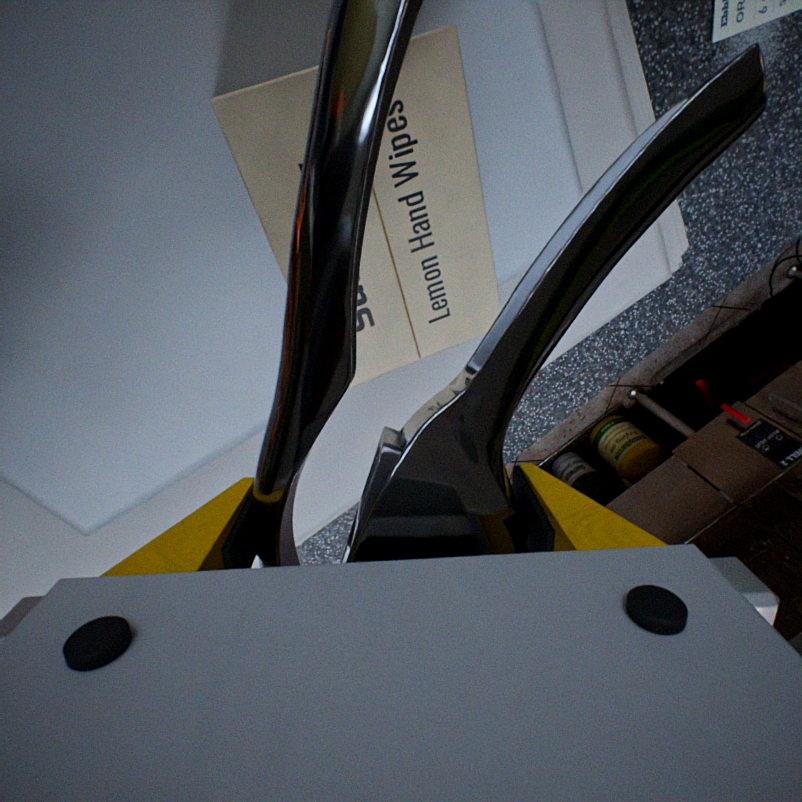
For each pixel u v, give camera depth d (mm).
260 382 345
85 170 257
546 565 63
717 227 410
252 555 125
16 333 284
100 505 354
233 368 334
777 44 347
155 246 284
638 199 111
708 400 1644
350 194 107
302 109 213
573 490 124
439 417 116
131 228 276
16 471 324
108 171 260
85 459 334
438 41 216
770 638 51
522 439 462
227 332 321
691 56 333
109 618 54
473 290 282
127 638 53
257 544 125
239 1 243
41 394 305
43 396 306
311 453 388
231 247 297
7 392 298
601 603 57
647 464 1605
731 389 1840
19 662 51
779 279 1703
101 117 249
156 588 61
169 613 57
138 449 342
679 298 436
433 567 64
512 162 324
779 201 417
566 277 113
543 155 328
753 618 54
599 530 105
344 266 110
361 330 272
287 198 228
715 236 414
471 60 287
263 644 53
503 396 117
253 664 50
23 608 82
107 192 265
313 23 256
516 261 360
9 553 351
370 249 252
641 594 55
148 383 322
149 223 278
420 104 226
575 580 61
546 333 116
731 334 1765
